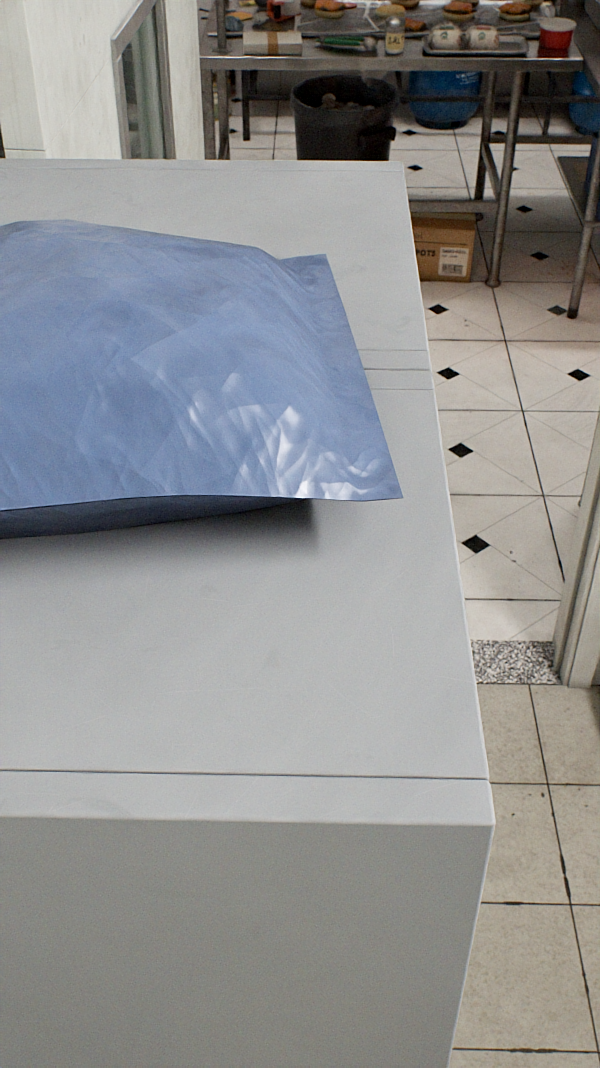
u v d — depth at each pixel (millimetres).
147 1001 475
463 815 393
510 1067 2023
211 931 439
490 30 3771
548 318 4130
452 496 3311
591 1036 2066
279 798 398
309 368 530
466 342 3998
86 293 500
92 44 1160
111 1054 507
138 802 397
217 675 444
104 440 469
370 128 4242
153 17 1478
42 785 403
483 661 2795
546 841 2391
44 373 469
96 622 467
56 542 507
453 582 486
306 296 622
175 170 837
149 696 436
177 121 1641
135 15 1317
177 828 396
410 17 4124
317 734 421
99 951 450
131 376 472
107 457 470
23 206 788
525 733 2619
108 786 402
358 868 409
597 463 2380
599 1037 2065
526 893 2295
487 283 4312
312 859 406
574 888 2304
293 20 4100
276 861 407
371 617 469
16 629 464
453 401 3704
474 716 427
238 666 448
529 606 2949
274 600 477
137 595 480
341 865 408
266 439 479
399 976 457
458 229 4212
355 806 396
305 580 487
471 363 3888
